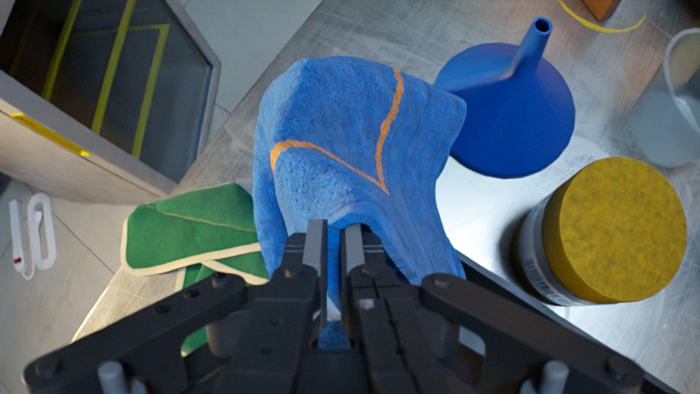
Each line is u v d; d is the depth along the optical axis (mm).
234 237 359
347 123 239
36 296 1310
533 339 93
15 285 1328
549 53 391
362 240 154
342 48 413
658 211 233
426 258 241
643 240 230
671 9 390
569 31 395
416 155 292
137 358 89
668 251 226
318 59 223
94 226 1350
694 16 386
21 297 1315
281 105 211
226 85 1426
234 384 70
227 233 362
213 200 367
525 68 297
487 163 355
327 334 300
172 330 96
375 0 424
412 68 400
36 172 1018
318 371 86
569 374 83
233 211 358
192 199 370
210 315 105
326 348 297
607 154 360
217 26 1494
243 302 114
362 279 119
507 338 95
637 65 378
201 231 372
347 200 163
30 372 76
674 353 310
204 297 108
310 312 102
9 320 1298
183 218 383
